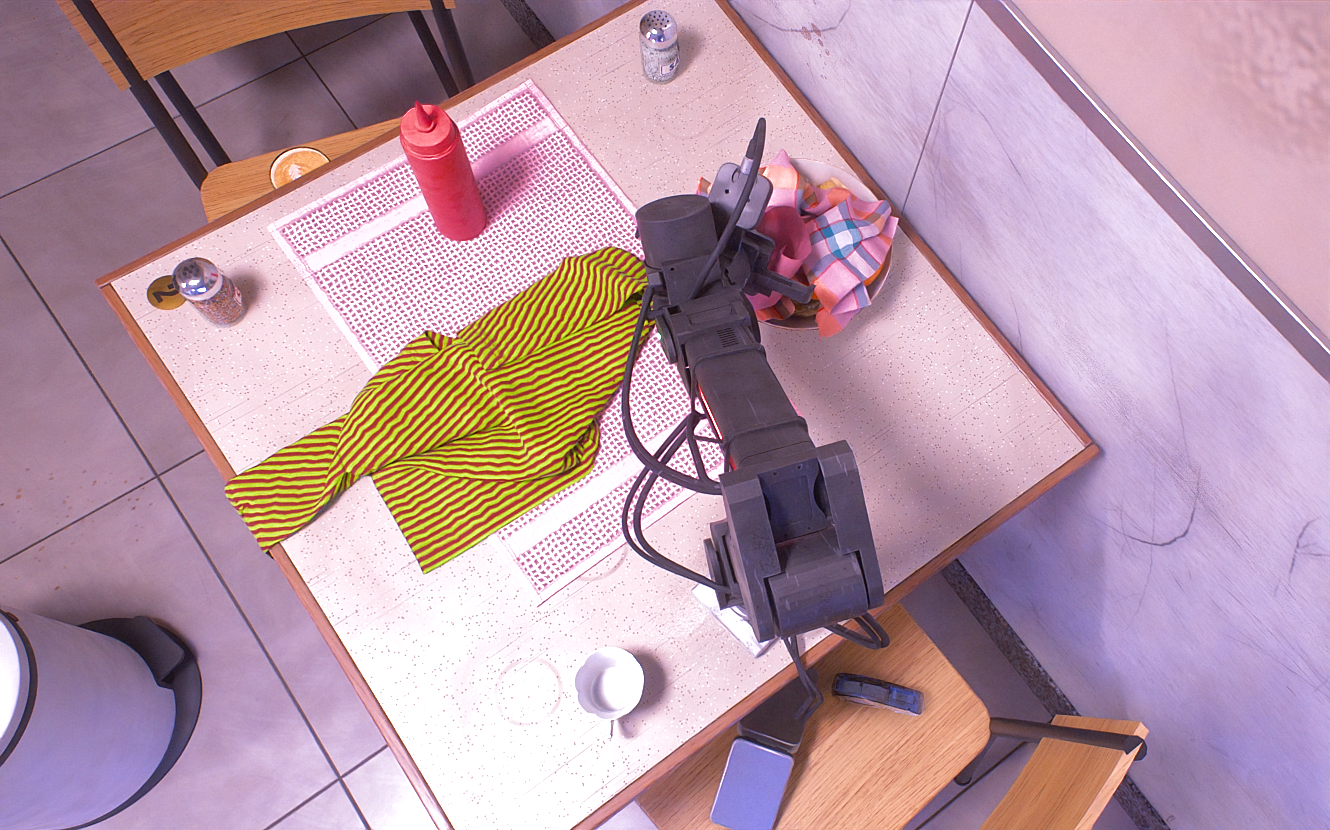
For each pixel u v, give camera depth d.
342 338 1.213
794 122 1.329
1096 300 1.091
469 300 1.231
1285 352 0.916
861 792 1.379
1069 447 1.216
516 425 1.154
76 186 2.077
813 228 1.158
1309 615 1.099
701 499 1.176
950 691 1.423
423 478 1.165
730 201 1.012
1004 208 1.136
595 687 1.107
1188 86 0.843
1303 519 1.020
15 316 1.994
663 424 1.197
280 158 1.512
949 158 1.171
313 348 1.208
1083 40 0.908
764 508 0.734
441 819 1.067
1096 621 1.518
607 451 1.185
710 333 0.900
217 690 1.815
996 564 1.708
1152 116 0.890
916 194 1.271
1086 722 1.178
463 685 1.105
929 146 1.191
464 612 1.127
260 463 1.164
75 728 1.520
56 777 1.527
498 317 1.217
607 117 1.317
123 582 1.861
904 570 1.163
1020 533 1.564
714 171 1.302
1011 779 1.831
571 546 1.150
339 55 2.194
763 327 1.243
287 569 1.133
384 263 1.239
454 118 1.306
